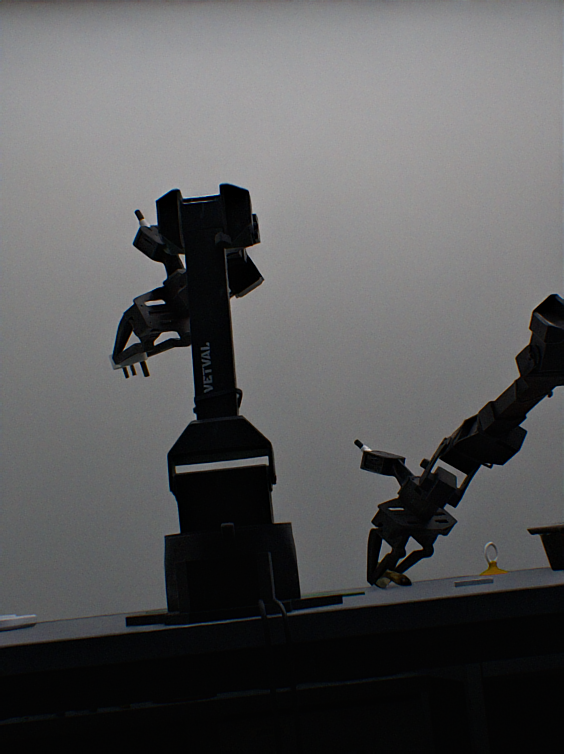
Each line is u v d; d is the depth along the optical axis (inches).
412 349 110.61
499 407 90.75
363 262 110.68
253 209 109.78
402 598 68.09
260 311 109.11
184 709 111.31
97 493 105.99
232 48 110.74
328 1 112.26
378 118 111.96
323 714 113.15
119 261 107.87
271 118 110.68
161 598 105.96
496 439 92.52
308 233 110.25
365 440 109.38
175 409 107.44
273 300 109.34
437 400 110.52
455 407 110.68
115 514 106.04
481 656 64.58
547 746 134.74
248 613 63.39
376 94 112.12
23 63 108.20
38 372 106.18
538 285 112.62
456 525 109.81
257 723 112.44
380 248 110.99
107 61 109.18
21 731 109.61
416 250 111.41
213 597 63.77
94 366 106.84
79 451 106.08
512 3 114.53
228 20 110.91
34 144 107.75
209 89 110.16
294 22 111.68
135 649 61.94
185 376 107.79
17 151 107.51
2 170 107.20
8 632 84.01
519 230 112.81
